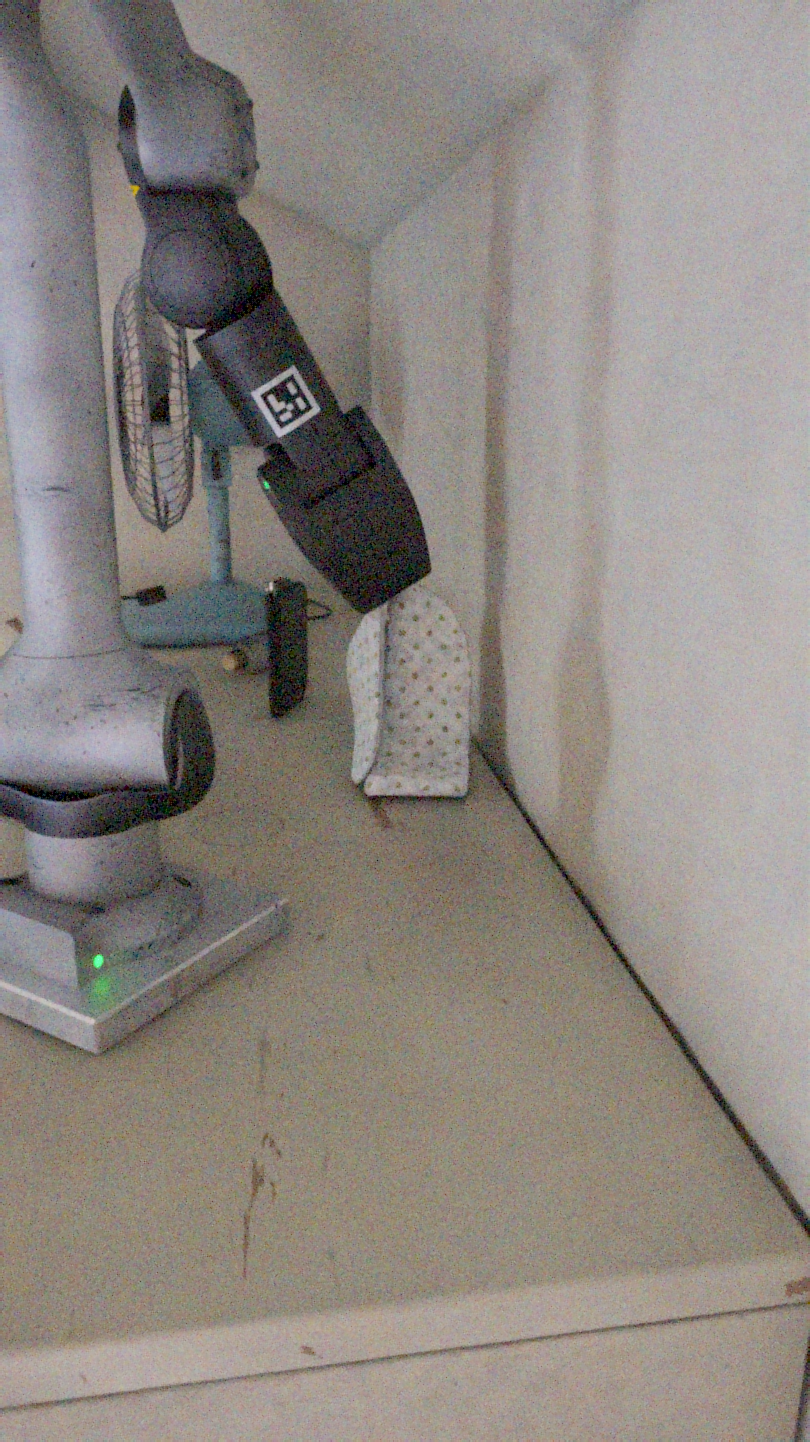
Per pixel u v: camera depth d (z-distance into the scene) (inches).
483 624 33.48
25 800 19.93
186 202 25.16
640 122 19.22
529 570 27.91
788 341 14.50
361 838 27.46
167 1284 13.89
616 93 20.30
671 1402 14.78
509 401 29.12
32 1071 18.19
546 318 25.40
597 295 21.85
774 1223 14.89
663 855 19.75
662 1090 17.68
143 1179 15.72
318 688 40.93
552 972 21.22
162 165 24.89
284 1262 14.23
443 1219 14.96
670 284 18.25
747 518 15.90
